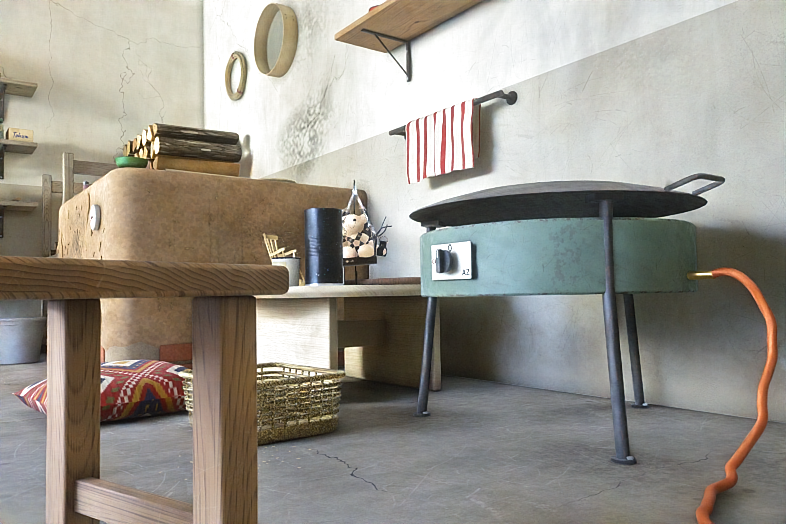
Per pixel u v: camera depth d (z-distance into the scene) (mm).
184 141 3236
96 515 548
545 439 1203
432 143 2118
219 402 446
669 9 1530
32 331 2882
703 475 957
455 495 881
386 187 2456
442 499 865
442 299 2184
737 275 1081
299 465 1051
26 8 3510
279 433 1213
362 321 1942
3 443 1263
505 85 1957
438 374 1816
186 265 406
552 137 1809
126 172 2032
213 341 451
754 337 1366
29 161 3482
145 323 2029
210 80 3983
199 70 4063
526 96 1888
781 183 1327
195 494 458
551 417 1410
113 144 3739
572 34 1757
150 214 2053
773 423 1314
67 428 567
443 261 1169
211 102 3966
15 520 820
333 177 2776
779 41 1334
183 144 3224
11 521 816
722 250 1422
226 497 445
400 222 2381
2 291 318
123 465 1075
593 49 1701
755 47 1372
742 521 768
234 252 2216
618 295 1632
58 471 569
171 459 1108
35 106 3512
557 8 1800
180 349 2087
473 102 1964
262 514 819
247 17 3533
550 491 891
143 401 1469
